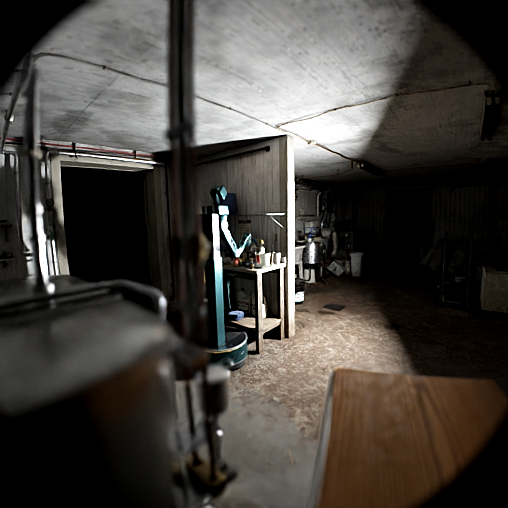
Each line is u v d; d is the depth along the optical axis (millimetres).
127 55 1237
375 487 523
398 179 6177
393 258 7411
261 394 2064
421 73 1431
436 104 1859
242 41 1198
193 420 721
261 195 3054
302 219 6310
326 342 2915
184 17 554
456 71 1342
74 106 1759
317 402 1941
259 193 3070
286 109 2080
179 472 621
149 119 2168
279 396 2033
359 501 493
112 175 5823
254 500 1187
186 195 607
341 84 1646
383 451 625
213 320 2336
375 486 526
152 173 3377
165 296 3608
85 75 1369
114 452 439
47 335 533
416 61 1306
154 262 3600
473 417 685
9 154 2101
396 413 761
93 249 5610
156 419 534
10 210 2217
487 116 1739
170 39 582
